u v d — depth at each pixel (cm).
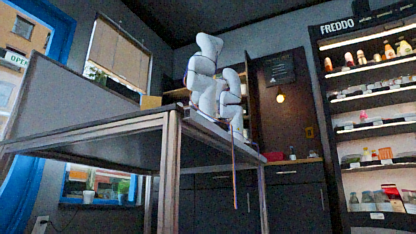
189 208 232.4
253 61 299.1
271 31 303.4
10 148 130.4
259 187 193.2
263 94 279.1
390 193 168.6
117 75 253.5
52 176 173.3
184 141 133.4
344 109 217.3
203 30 330.4
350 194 186.2
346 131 187.7
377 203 167.8
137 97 266.0
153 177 244.4
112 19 259.7
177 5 287.5
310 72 264.7
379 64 190.8
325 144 235.0
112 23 263.3
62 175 180.6
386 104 207.7
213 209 221.9
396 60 186.1
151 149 150.4
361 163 169.2
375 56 207.2
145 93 293.1
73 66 206.2
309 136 242.1
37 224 159.8
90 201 194.5
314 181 193.2
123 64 267.0
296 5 289.7
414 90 181.7
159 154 165.3
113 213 218.5
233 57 315.9
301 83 263.7
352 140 215.6
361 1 244.9
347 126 183.0
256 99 280.9
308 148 239.4
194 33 335.8
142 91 287.8
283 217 194.5
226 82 192.1
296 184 198.4
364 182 200.4
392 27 184.6
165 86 323.9
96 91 204.1
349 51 215.9
